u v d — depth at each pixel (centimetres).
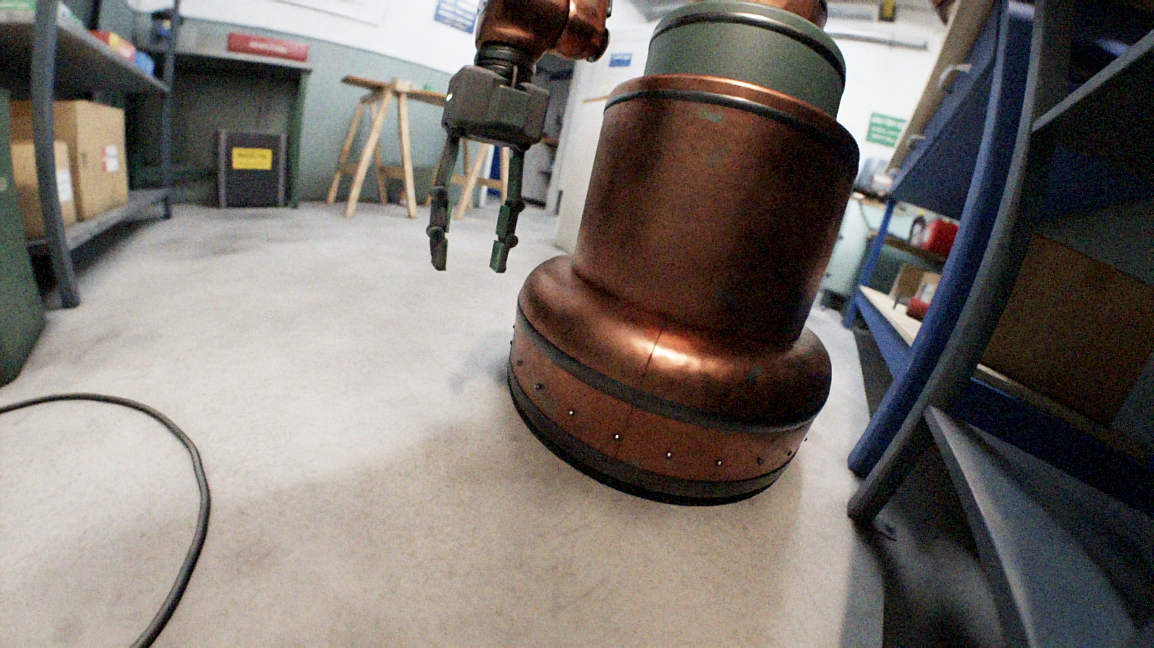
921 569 27.9
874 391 82.9
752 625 23.2
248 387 35.2
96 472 15.1
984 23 29.0
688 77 30.0
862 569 28.9
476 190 282.5
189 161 118.1
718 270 33.8
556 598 24.2
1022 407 29.3
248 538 19.4
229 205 125.5
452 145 29.3
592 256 42.7
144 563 12.5
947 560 28.7
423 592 21.7
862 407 71.4
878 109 219.8
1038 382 32.3
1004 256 23.0
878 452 44.1
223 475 23.2
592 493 36.7
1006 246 22.7
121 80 46.7
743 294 34.3
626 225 37.6
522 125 28.3
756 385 31.4
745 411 31.3
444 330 65.6
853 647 20.2
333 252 95.6
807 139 28.5
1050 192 45.8
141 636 8.3
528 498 34.1
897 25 187.3
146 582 11.6
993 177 28.8
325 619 16.8
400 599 20.5
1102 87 8.3
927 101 62.4
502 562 26.4
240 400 32.7
